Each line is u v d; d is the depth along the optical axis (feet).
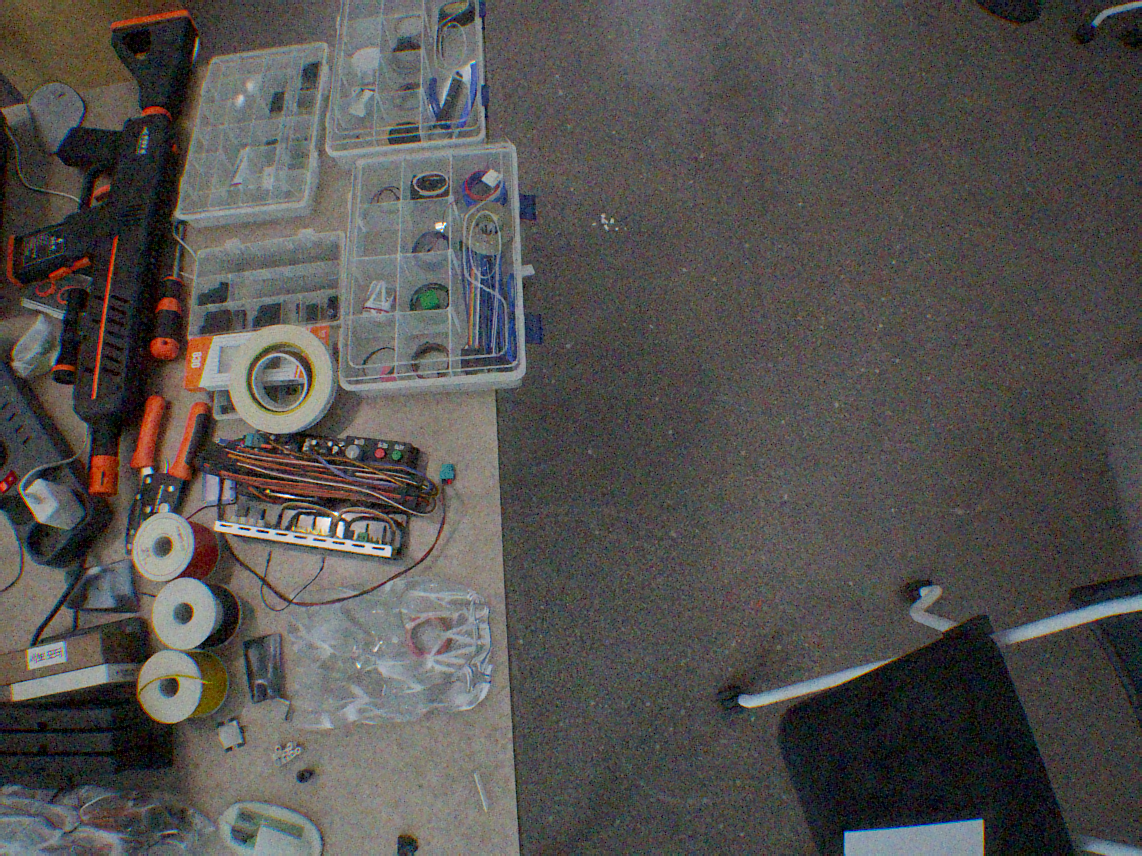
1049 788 2.781
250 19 6.289
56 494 2.137
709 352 5.110
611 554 4.665
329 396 2.356
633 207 5.505
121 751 1.935
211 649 2.240
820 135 5.736
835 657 4.431
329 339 2.462
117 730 1.907
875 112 5.825
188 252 2.723
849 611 4.522
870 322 5.179
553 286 5.290
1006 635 3.063
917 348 5.110
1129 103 5.956
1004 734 2.854
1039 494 4.745
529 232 5.441
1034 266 5.339
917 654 3.016
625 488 4.803
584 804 4.175
